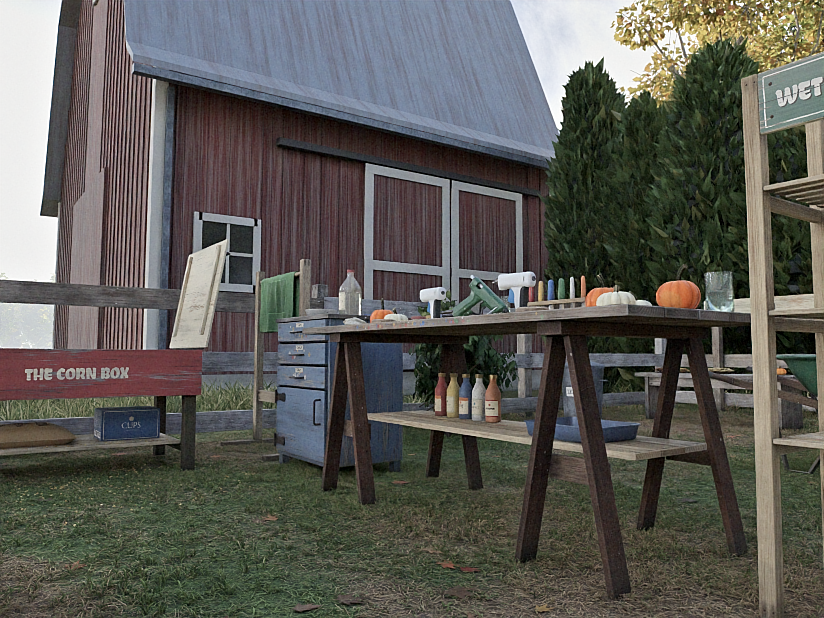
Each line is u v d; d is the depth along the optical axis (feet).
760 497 5.006
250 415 15.598
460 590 5.530
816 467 10.956
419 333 9.448
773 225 24.377
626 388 32.237
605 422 7.263
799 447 5.276
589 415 5.751
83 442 11.030
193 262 13.345
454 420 8.893
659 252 27.846
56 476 10.641
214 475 10.773
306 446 11.069
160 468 11.255
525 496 6.222
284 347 11.982
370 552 6.650
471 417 9.068
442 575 5.855
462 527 7.495
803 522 7.777
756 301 5.105
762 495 4.994
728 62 27.871
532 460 6.170
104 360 10.565
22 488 9.665
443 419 9.030
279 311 14.151
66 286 13.485
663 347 25.377
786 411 17.486
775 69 4.997
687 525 7.636
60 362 10.195
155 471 11.025
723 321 6.021
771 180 24.911
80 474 10.724
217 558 6.351
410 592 5.503
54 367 10.142
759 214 5.115
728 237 25.575
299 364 11.583
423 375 15.875
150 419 11.664
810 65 4.786
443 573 5.978
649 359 24.685
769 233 5.135
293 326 11.705
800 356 10.903
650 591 5.495
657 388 21.022
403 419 9.016
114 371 10.642
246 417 15.538
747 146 5.217
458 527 7.312
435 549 6.684
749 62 28.717
